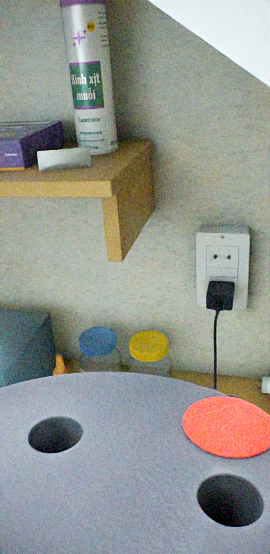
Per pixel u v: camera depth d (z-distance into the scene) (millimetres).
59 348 878
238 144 627
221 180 655
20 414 62
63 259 784
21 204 756
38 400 65
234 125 617
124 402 64
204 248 668
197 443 56
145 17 586
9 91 675
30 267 809
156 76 614
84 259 773
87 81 554
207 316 762
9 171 549
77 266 783
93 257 767
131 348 727
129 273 763
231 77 592
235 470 52
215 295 646
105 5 591
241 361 785
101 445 56
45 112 676
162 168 669
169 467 53
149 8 580
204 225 687
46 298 831
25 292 837
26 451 55
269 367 776
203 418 60
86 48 538
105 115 576
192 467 52
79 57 543
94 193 489
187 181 668
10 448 56
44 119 681
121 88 633
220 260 670
